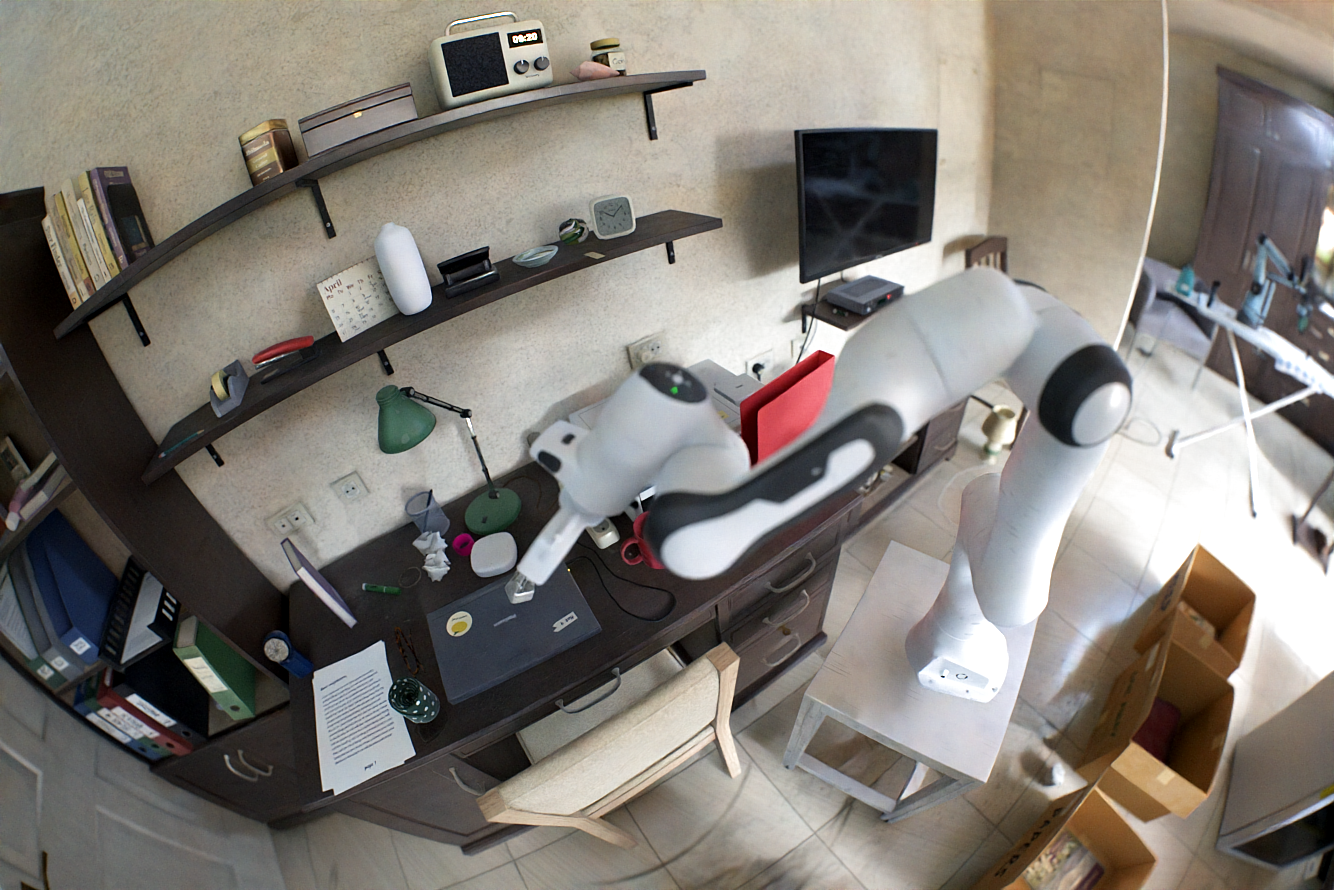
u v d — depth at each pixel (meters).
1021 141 1.648
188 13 0.309
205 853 0.595
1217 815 0.480
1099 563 1.432
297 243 0.715
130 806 0.443
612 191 1.043
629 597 0.906
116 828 0.340
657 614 0.867
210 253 0.605
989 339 0.326
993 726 0.630
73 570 0.482
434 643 0.830
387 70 0.637
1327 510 0.946
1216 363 2.126
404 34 0.611
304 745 0.658
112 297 0.424
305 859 0.912
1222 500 1.400
